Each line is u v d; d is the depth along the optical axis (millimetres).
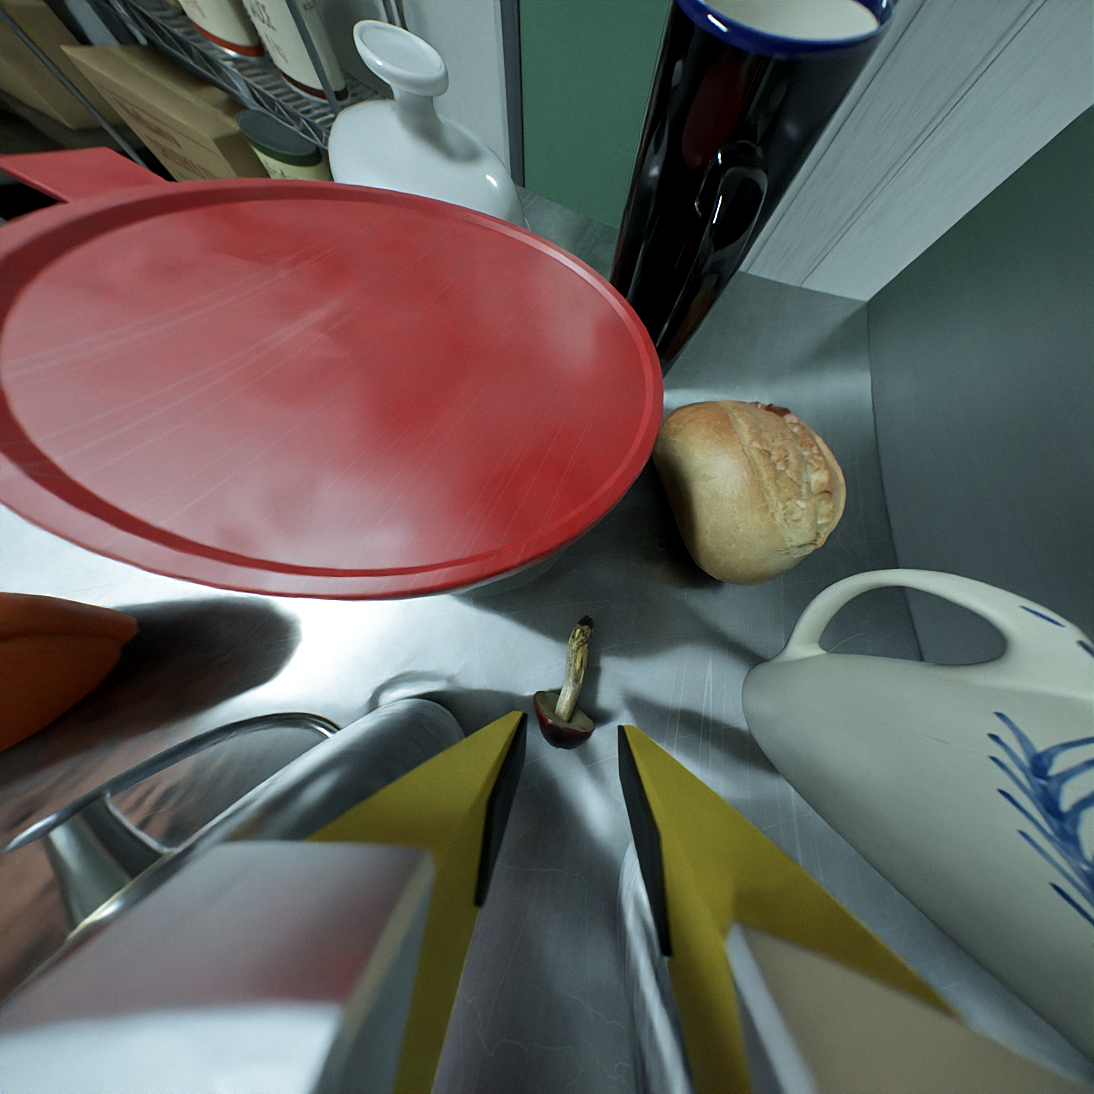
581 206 1072
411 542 60
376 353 82
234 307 80
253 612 148
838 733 104
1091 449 172
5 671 104
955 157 397
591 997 115
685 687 158
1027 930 76
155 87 1164
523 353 90
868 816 97
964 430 215
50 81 1268
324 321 84
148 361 70
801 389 286
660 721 150
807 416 270
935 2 677
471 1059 109
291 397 71
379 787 79
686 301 131
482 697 143
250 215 96
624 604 173
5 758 125
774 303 346
